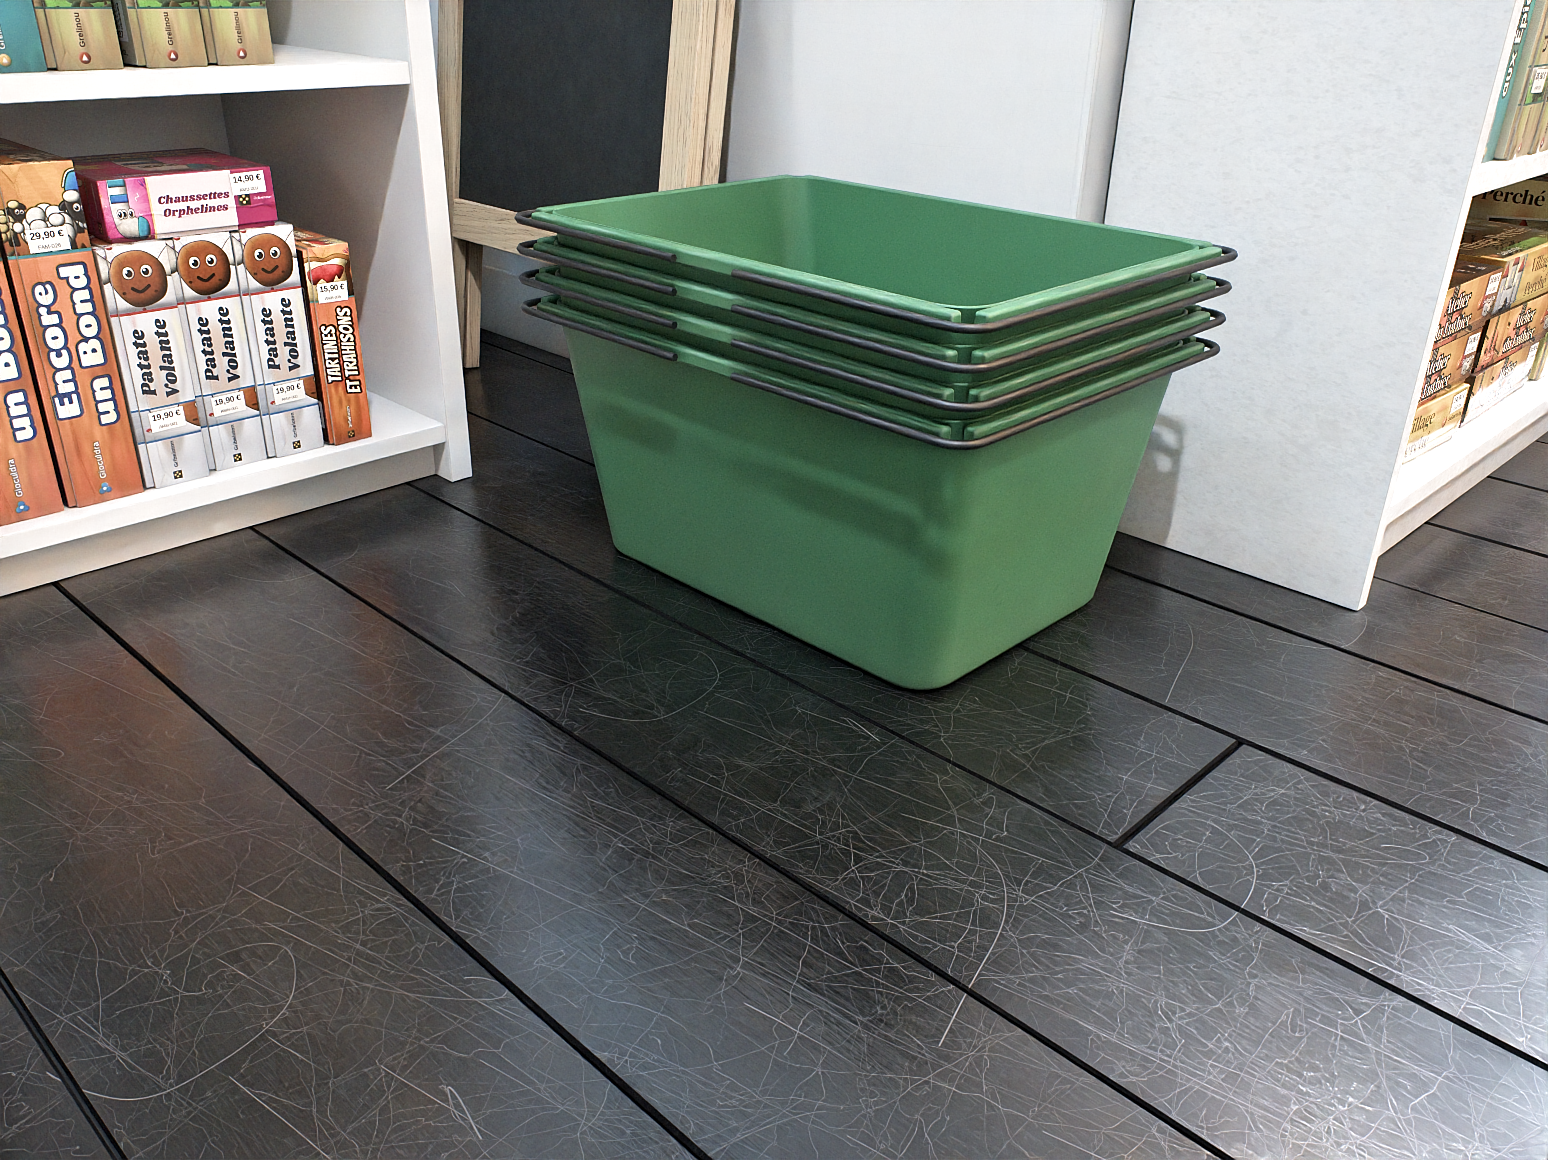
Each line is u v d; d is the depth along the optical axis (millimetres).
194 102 1328
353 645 955
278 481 1120
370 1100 580
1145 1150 564
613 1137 564
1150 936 687
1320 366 1001
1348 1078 603
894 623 883
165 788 789
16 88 885
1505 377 1245
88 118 1263
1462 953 682
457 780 803
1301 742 863
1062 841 760
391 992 639
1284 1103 589
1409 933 695
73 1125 564
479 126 1447
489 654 949
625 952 668
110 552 1062
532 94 1372
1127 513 1165
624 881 719
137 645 947
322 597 1024
